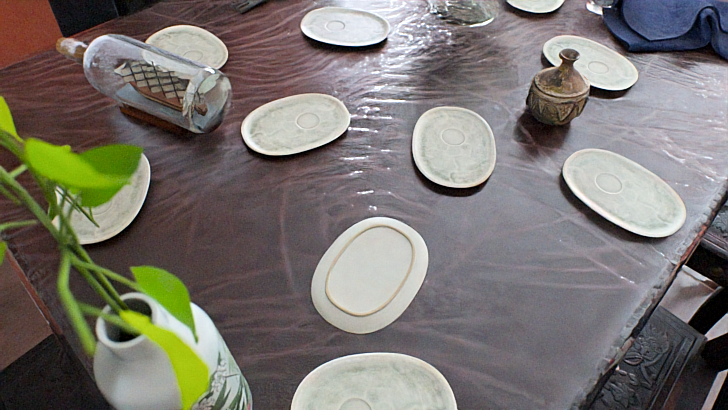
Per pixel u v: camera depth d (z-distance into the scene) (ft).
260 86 2.600
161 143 2.320
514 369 1.680
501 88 2.630
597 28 3.015
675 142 2.398
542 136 2.404
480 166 2.236
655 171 2.274
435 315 1.799
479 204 2.129
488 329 1.769
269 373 1.654
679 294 4.701
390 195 2.150
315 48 2.824
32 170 0.573
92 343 0.436
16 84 2.570
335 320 1.762
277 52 2.792
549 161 2.299
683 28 2.928
